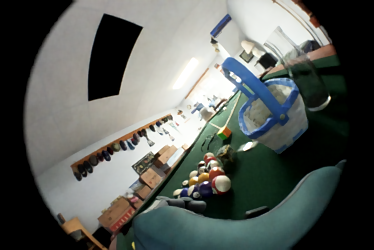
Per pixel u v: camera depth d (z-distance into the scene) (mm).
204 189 219
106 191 1053
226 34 1859
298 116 92
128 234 220
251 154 240
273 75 378
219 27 1673
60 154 611
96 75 776
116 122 1829
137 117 2516
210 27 1596
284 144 124
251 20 1070
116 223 591
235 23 1577
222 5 1014
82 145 1142
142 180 1467
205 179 274
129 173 1629
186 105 4913
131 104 1893
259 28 1132
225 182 190
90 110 1006
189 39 1597
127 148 1992
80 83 621
